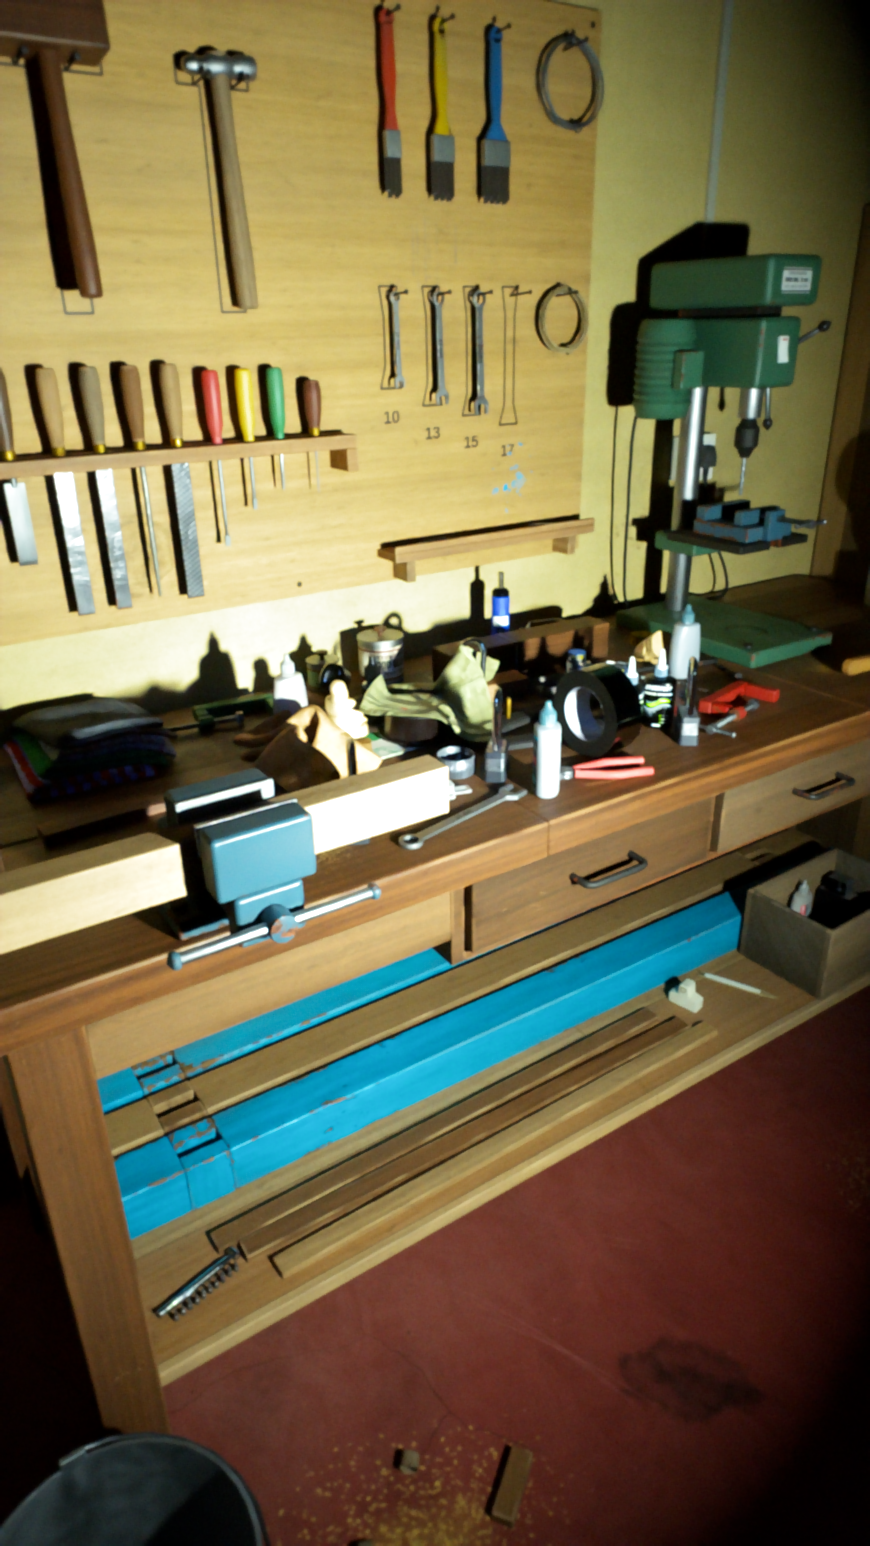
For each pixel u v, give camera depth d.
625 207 1.718
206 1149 1.469
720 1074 1.975
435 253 1.531
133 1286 1.108
